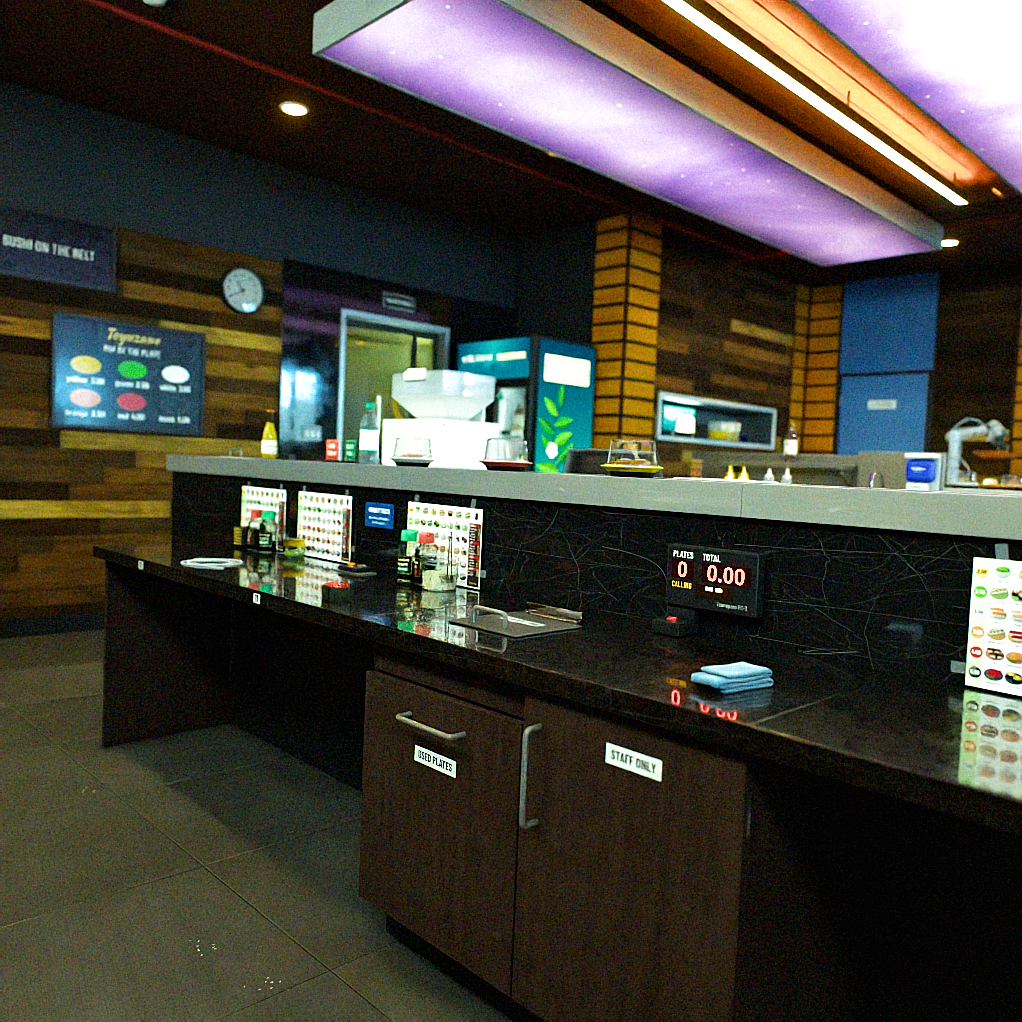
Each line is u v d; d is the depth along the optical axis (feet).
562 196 20.064
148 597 10.350
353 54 11.424
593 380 21.751
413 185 19.731
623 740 4.506
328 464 9.389
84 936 6.177
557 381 20.826
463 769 5.420
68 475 16.166
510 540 7.449
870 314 26.908
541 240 23.296
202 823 8.142
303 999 5.567
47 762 9.542
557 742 4.842
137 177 16.682
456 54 11.300
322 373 19.822
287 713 10.182
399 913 5.906
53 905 6.573
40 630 15.966
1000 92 11.718
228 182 17.962
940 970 4.939
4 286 15.243
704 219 21.393
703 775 4.157
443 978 5.856
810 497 5.414
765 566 5.711
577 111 12.937
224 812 8.414
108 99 15.615
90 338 16.227
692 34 12.311
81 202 16.013
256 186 18.400
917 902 5.029
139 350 16.870
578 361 21.309
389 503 8.703
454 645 5.358
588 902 4.683
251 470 10.637
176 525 12.385
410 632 5.684
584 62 11.369
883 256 20.492
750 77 13.561
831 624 5.388
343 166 18.652
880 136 14.558
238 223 18.173
